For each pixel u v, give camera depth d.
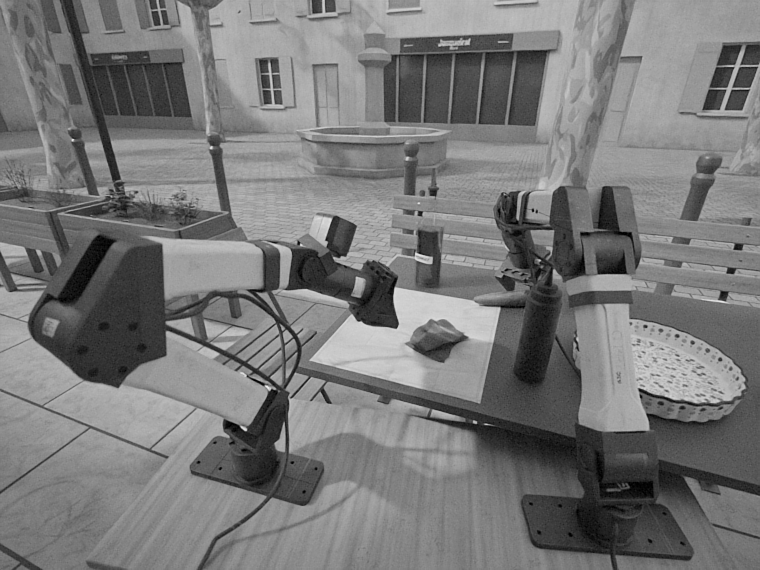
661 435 0.568
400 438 0.656
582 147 3.399
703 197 1.886
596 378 0.488
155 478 0.582
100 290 0.314
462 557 0.484
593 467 0.469
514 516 0.533
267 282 0.476
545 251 0.852
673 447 0.548
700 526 0.521
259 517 0.529
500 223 0.710
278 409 0.540
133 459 1.366
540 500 0.544
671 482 0.582
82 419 1.535
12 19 4.751
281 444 0.642
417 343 0.757
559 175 3.540
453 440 0.652
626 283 0.497
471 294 0.981
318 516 0.531
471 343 0.780
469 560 0.481
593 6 2.993
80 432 1.474
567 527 0.509
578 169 3.483
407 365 0.714
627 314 0.493
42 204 2.357
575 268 0.507
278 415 0.543
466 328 0.832
